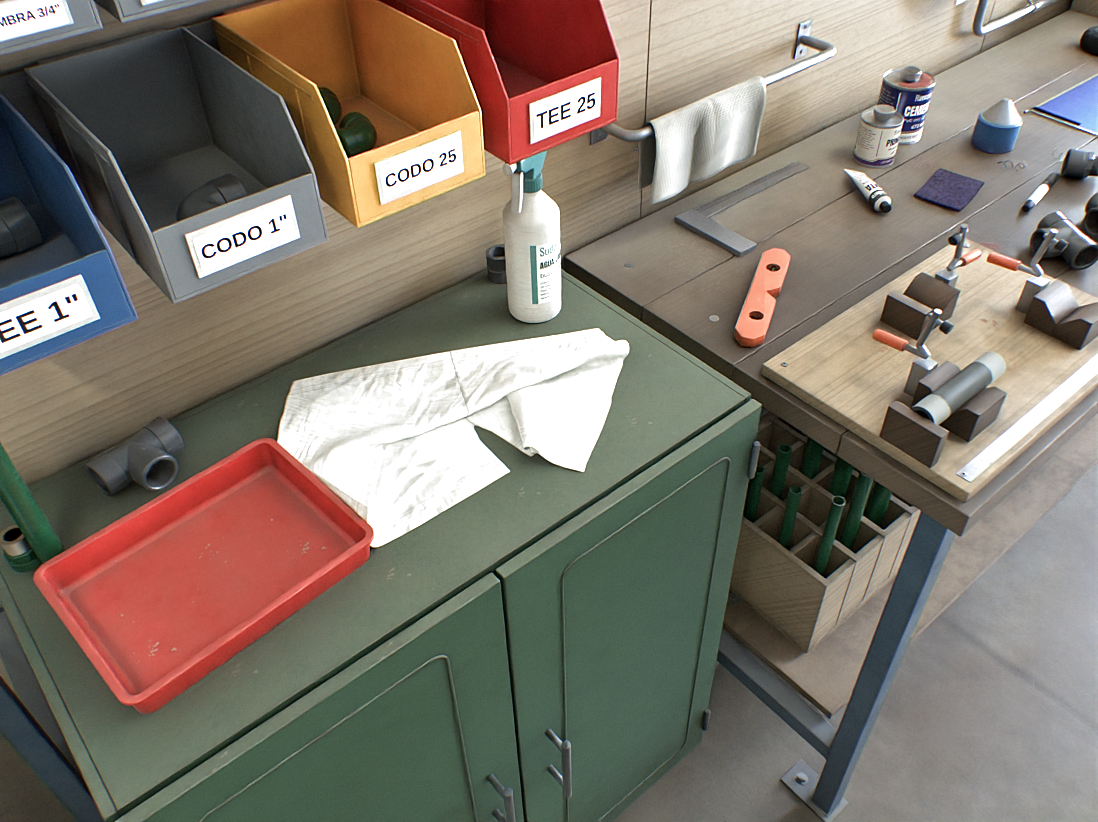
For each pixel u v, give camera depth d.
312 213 0.812
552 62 1.038
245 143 0.887
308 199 0.801
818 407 1.156
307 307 1.175
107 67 0.858
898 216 1.491
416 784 1.044
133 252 0.798
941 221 1.477
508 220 1.144
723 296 1.342
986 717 1.794
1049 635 1.926
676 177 1.380
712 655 1.474
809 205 1.522
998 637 1.925
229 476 1.015
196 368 1.115
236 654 0.873
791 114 1.646
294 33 0.957
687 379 1.149
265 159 0.864
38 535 0.915
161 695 0.820
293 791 0.887
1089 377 1.166
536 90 0.904
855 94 1.748
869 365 1.194
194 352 1.102
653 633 1.267
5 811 1.701
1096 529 2.129
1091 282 1.347
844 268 1.387
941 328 1.072
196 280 0.773
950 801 1.676
